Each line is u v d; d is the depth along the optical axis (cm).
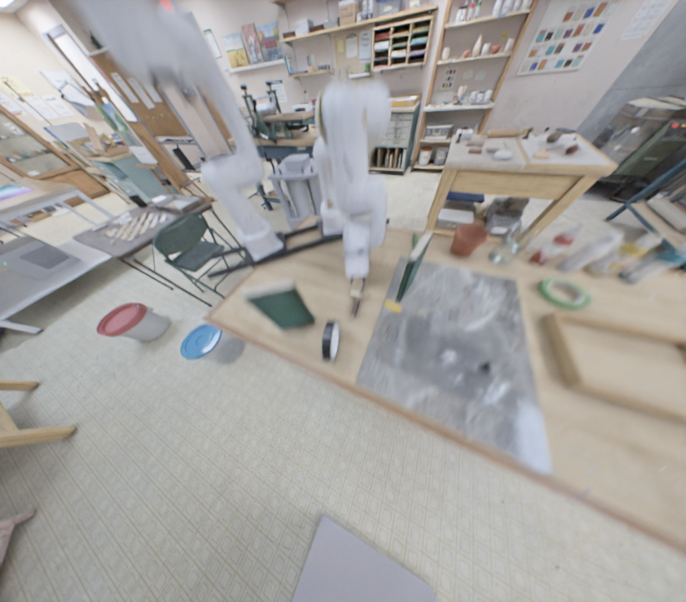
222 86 34.5
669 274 46.7
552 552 69.6
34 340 156.9
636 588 63.6
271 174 127.7
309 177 121.0
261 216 263.8
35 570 77.9
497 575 67.6
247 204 51.3
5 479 98.4
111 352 142.5
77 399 121.9
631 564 66.6
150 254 226.3
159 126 280.9
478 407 32.7
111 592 72.7
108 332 122.3
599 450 28.1
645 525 23.5
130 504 88.0
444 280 51.8
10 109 297.3
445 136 268.4
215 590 70.9
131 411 114.3
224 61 321.8
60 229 297.6
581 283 47.4
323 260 62.4
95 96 193.1
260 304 34.5
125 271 208.5
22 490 94.9
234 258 205.7
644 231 174.7
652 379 32.7
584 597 63.4
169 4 285.7
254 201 299.3
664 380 32.5
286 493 85.7
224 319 50.3
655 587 63.4
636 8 165.1
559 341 37.0
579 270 50.1
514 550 70.6
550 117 232.4
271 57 287.9
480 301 46.4
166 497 88.5
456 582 67.4
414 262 34.1
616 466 26.9
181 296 174.8
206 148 461.9
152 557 77.3
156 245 105.4
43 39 297.3
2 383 116.9
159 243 106.8
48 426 113.1
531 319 42.4
